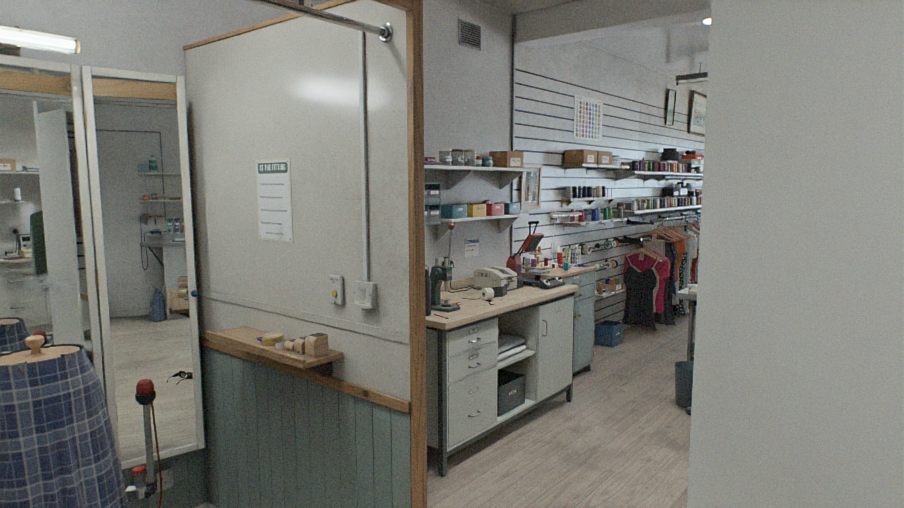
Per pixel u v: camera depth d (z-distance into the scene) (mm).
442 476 3214
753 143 1342
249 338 2241
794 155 1293
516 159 4214
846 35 1214
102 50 2298
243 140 2321
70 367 1888
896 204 1189
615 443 3626
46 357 1869
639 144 6359
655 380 4786
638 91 6233
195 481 2727
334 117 1968
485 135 4250
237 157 2359
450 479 3187
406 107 1759
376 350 1947
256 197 2302
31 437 1792
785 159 1305
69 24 2206
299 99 2076
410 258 1800
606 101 5669
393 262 1857
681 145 7374
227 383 2572
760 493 1405
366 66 1849
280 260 2241
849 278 1251
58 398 1842
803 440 1336
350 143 1930
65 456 1843
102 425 1974
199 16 2582
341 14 1899
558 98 4969
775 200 1325
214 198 2501
